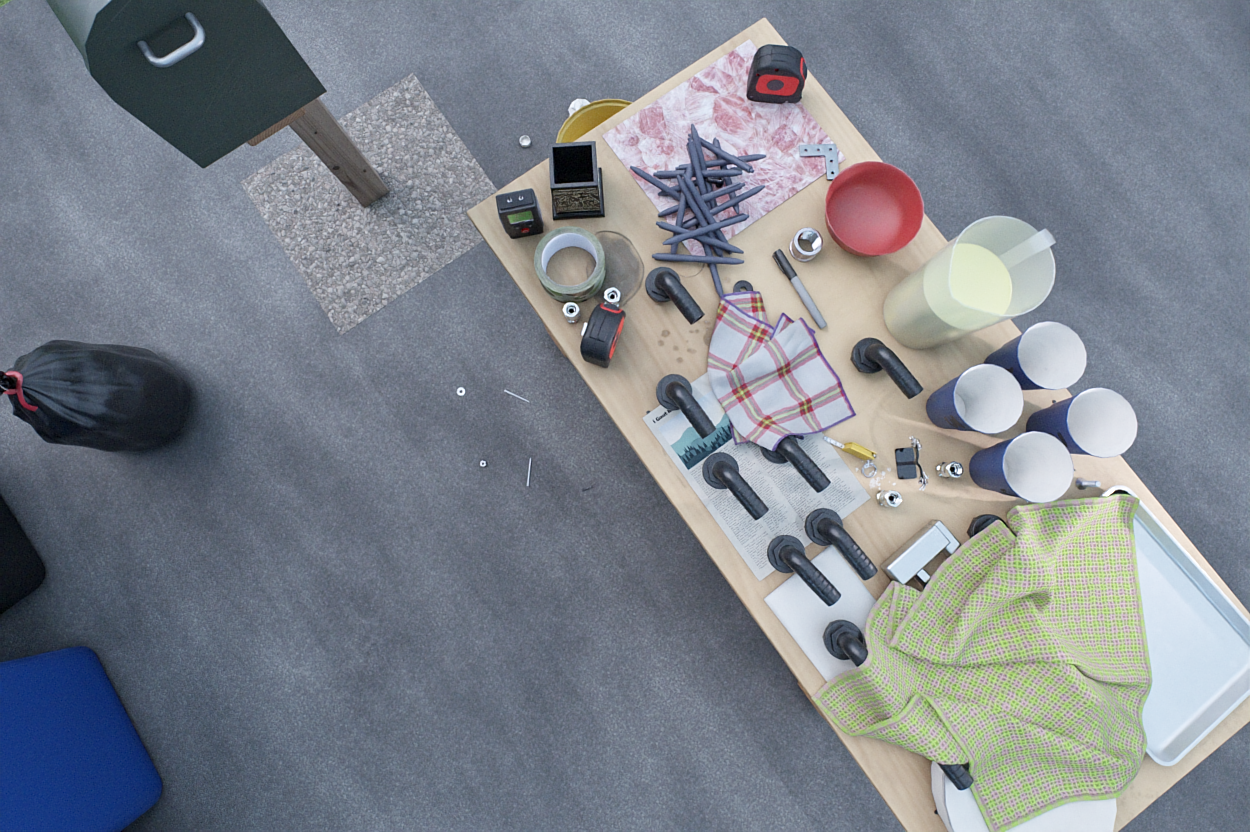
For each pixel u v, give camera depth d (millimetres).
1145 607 954
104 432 1572
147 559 1732
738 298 1010
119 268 1846
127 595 1719
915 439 948
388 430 1785
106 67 593
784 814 1652
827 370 1000
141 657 1697
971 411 978
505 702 1687
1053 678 871
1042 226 1880
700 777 1663
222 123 720
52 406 1457
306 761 1663
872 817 1652
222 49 646
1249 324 1842
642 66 1944
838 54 1954
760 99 1054
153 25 587
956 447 987
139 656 1697
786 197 1040
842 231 1032
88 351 1543
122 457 1770
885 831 1647
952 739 856
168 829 1638
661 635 1713
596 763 1667
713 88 1066
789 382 994
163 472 1765
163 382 1644
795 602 952
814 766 1669
